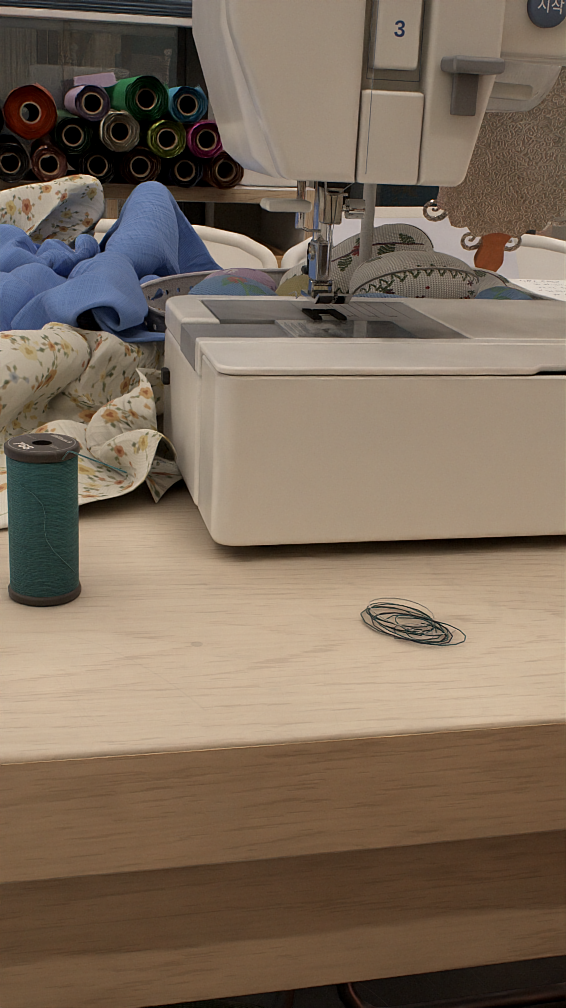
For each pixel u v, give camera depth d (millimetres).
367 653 379
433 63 451
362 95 451
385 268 728
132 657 368
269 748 325
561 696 357
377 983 1266
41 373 570
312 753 329
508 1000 1220
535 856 392
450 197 987
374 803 340
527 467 462
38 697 341
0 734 320
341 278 843
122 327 626
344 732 331
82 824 320
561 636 399
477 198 990
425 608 416
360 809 339
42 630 384
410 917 389
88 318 672
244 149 481
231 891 369
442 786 343
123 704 339
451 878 387
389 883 382
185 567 442
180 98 1963
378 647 384
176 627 391
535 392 451
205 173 2042
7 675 353
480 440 453
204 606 409
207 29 480
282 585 430
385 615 409
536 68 690
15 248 809
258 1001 1232
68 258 845
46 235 968
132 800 321
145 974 373
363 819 341
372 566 452
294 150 450
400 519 457
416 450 449
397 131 457
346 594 425
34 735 320
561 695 358
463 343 490
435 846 381
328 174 457
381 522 456
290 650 379
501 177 978
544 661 380
